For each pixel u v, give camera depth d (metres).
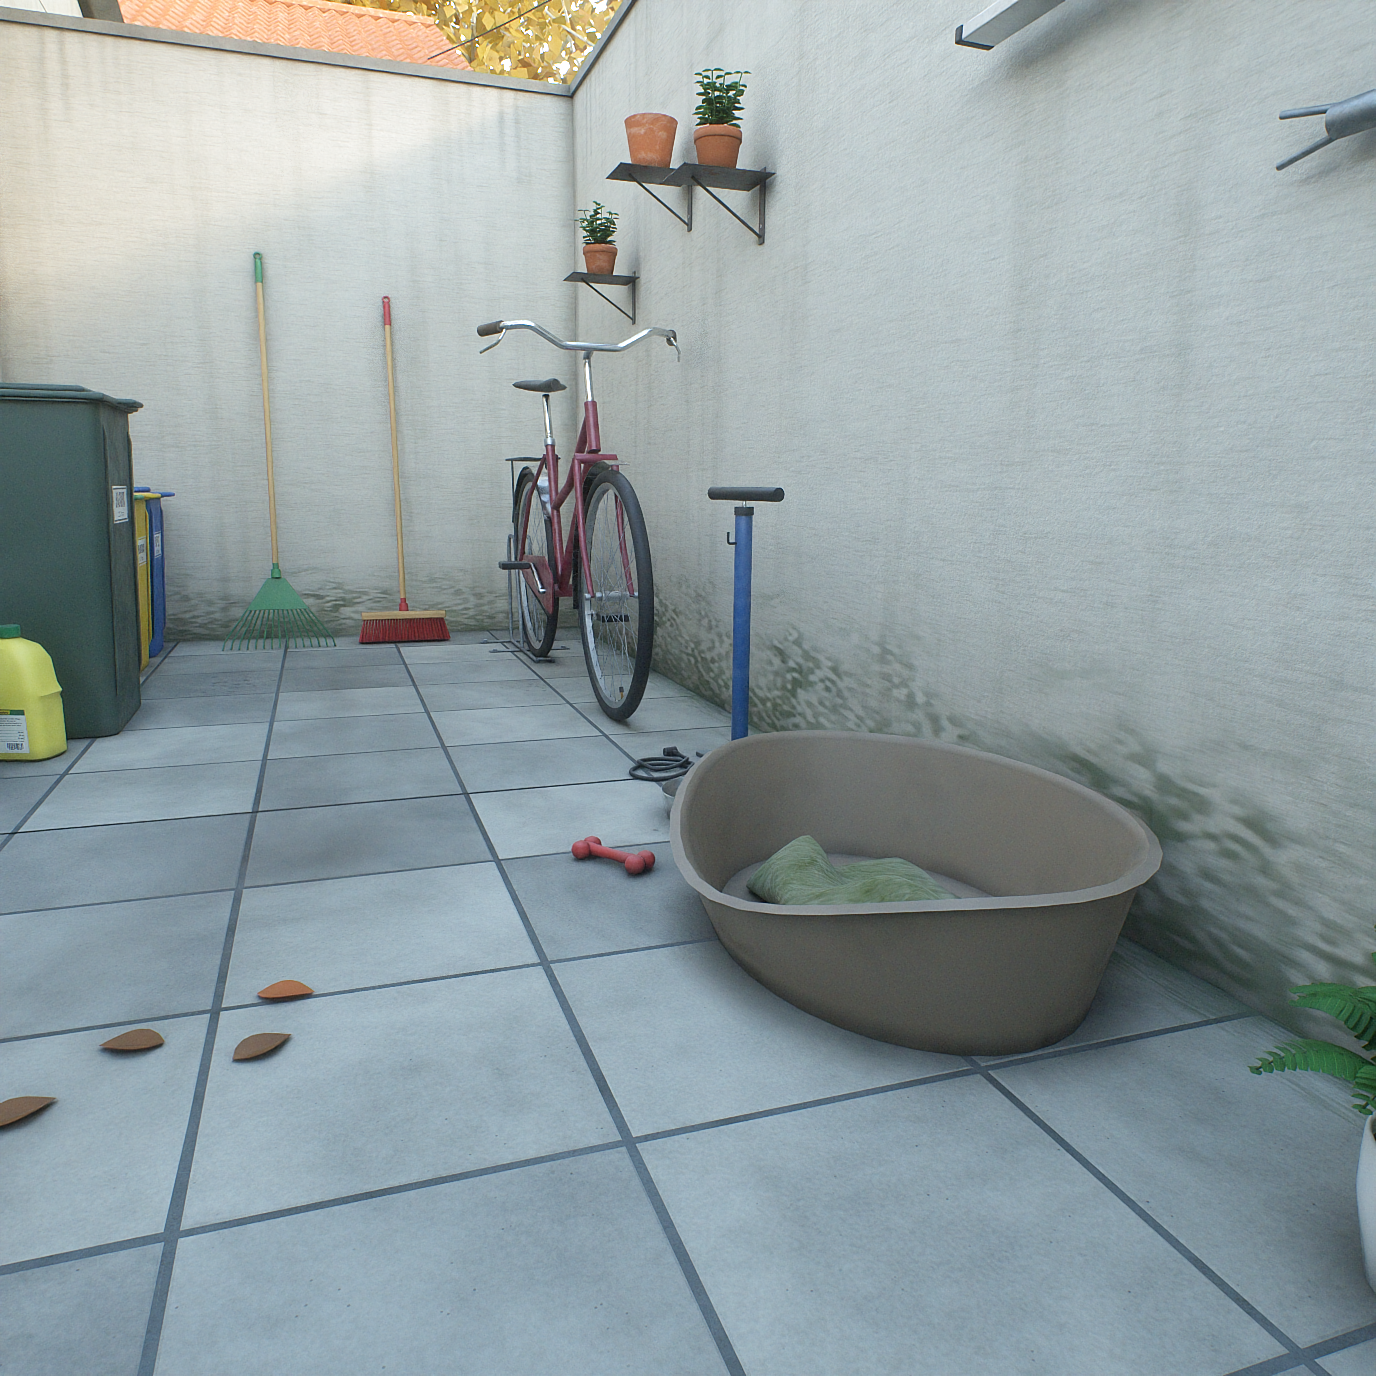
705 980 1.325
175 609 4.029
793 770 1.752
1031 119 1.566
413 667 3.530
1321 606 1.154
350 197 3.968
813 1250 0.860
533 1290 0.814
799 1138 1.007
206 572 4.042
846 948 1.149
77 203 3.684
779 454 2.485
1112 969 1.368
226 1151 0.979
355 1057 1.141
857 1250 0.860
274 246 3.913
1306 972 1.197
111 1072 1.108
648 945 1.426
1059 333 1.533
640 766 2.304
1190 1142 1.007
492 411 4.287
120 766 2.283
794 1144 0.998
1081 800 1.437
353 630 4.264
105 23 3.603
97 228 3.717
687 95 2.940
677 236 3.082
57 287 3.710
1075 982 1.146
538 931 1.466
